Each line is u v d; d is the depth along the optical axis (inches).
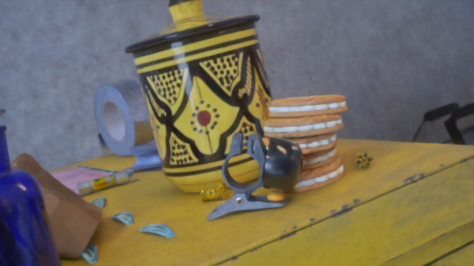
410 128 65.32
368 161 18.21
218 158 19.52
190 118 19.41
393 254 16.06
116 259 15.55
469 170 17.22
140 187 23.98
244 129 19.63
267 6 57.28
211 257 13.94
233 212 17.18
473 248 18.00
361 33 62.19
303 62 59.17
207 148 19.49
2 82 47.09
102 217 20.52
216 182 19.86
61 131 49.14
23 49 47.72
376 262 15.81
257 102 19.98
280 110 17.99
